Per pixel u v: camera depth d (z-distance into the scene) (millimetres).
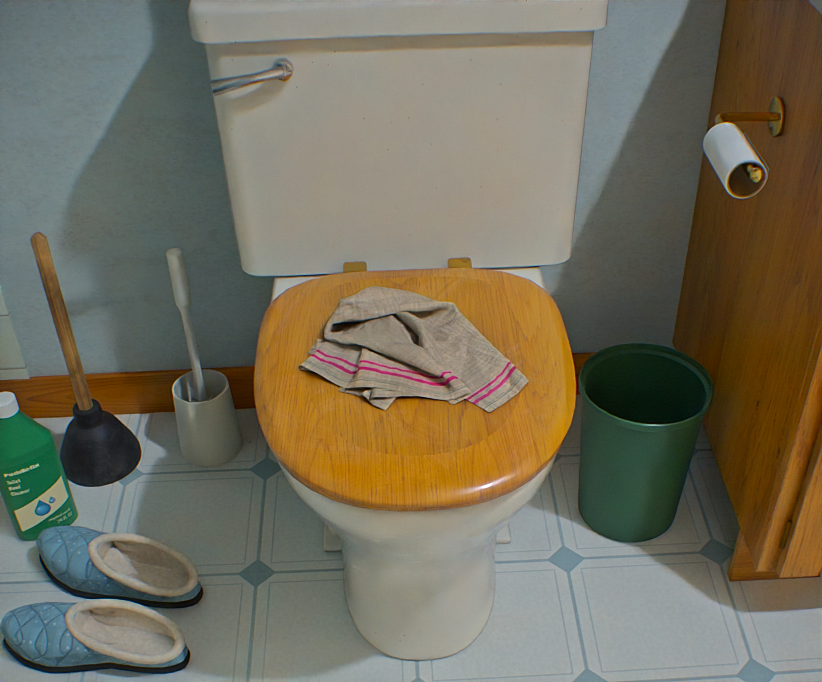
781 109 1221
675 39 1442
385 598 1378
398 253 1417
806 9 1134
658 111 1516
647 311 1759
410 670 1432
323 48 1214
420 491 1068
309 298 1319
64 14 1373
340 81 1244
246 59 1218
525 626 1485
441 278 1348
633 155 1563
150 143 1511
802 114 1171
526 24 1194
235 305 1711
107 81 1442
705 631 1473
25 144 1498
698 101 1507
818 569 1393
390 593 1367
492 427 1133
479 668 1433
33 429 1507
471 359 1215
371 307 1238
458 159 1324
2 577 1562
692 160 1572
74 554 1504
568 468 1722
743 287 1416
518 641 1466
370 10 1175
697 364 1512
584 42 1228
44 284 1504
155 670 1423
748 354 1410
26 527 1592
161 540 1615
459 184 1349
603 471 1515
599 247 1670
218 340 1757
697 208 1609
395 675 1426
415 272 1361
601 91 1491
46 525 1606
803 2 1140
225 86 1207
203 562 1581
